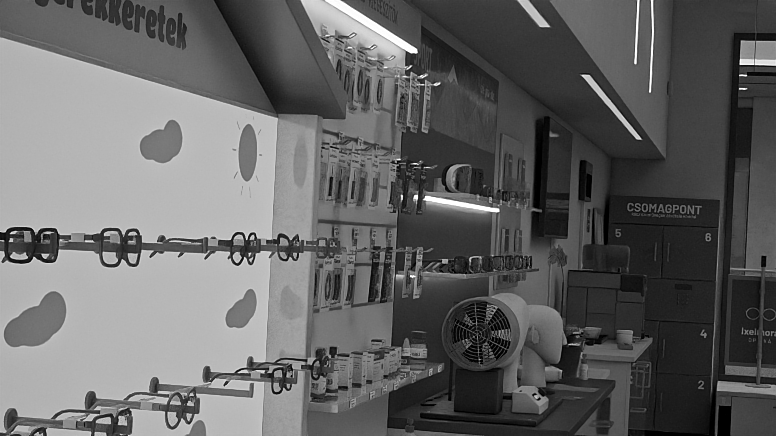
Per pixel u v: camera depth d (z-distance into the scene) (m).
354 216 3.559
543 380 4.848
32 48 1.841
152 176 2.238
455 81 4.736
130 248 1.792
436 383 4.660
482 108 5.256
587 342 7.254
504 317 4.115
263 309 2.800
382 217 3.842
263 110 2.747
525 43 4.889
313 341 3.258
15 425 1.761
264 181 2.770
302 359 2.764
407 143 4.092
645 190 10.927
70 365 1.989
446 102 4.607
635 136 8.743
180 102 2.336
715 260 10.369
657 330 10.450
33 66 1.846
